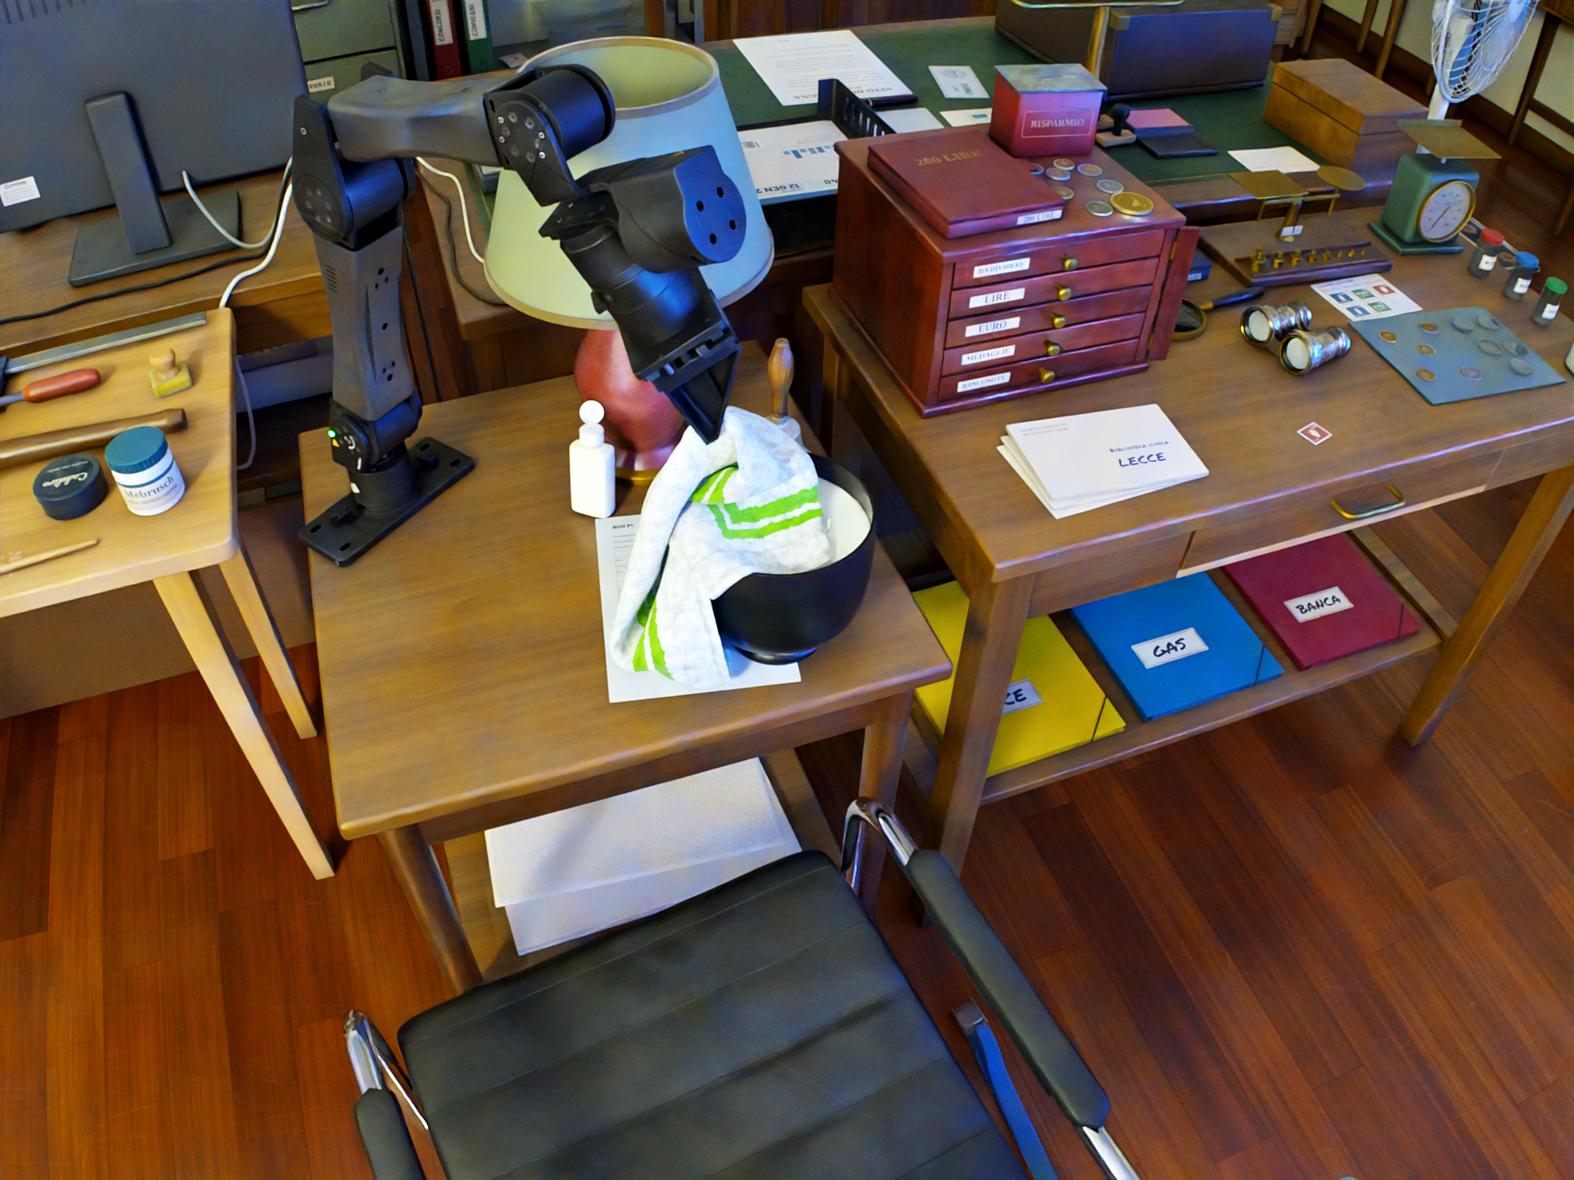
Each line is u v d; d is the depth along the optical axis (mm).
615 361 1118
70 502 1100
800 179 1511
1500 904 1616
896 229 1153
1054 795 1766
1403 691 1911
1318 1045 1475
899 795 1765
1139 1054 1476
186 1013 1487
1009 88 1173
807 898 1120
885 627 1083
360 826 929
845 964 1073
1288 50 4093
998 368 1196
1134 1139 1396
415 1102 1064
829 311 1341
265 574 1753
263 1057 1451
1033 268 1118
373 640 1063
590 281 789
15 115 1284
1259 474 1153
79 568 1068
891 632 1078
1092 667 1659
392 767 965
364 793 946
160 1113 1386
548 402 1314
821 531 968
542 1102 977
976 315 1139
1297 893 1642
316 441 1265
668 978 1062
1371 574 1782
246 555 1555
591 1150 956
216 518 1118
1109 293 1177
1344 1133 1387
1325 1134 1388
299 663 1928
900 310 1196
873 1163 961
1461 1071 1436
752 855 1425
